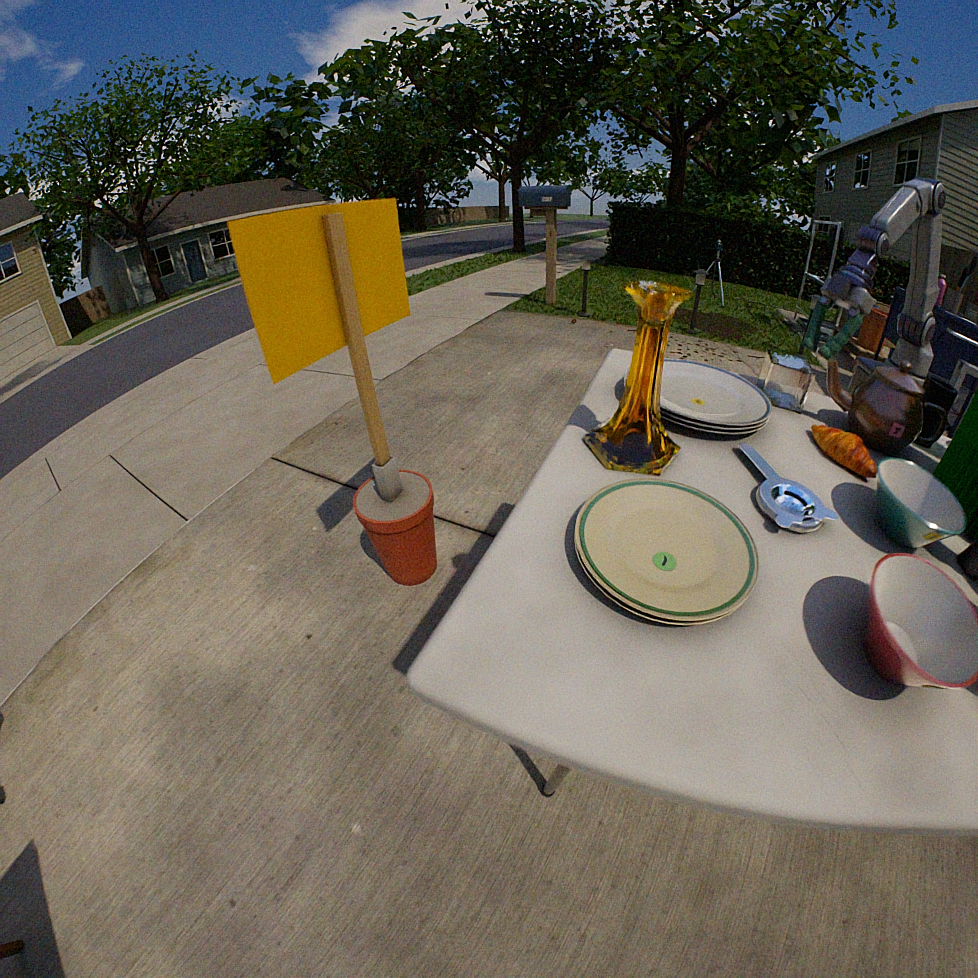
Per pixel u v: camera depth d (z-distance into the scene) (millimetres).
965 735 128
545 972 375
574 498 406
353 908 490
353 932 444
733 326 3381
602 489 385
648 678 246
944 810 96
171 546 1360
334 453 1837
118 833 496
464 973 382
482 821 661
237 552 1334
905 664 159
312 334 691
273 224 531
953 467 311
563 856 585
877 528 324
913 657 196
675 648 262
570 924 459
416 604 1147
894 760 145
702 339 3006
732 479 413
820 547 318
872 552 300
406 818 667
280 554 1324
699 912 425
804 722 194
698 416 474
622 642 272
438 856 598
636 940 406
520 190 3248
